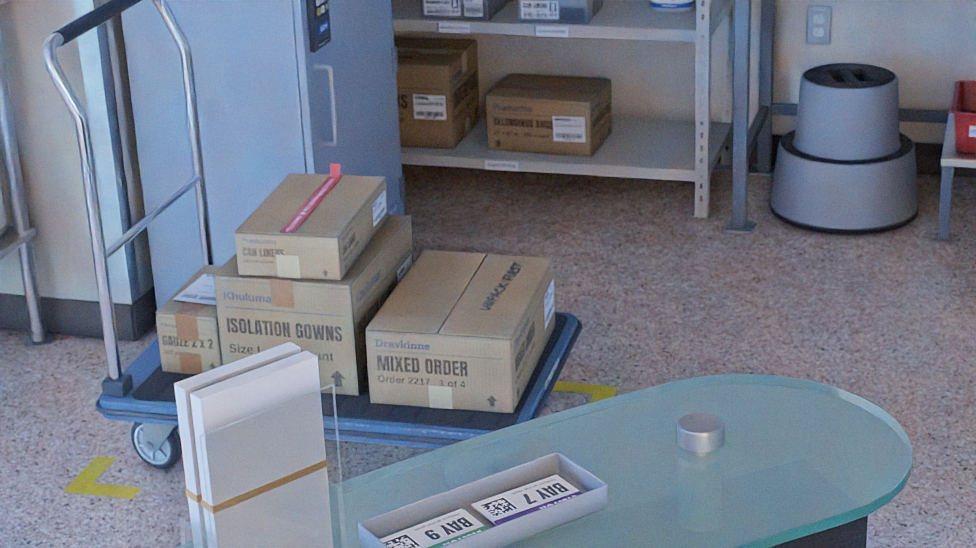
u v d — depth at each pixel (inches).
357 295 139.99
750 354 165.01
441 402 139.24
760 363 163.14
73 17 161.29
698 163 196.16
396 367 139.00
